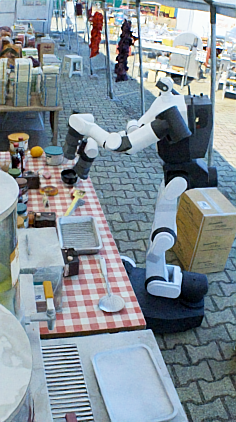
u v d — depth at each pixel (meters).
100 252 1.865
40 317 0.943
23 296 1.067
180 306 2.427
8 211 0.696
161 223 2.172
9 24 14.012
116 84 7.849
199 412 1.965
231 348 2.380
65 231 1.949
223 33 16.380
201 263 2.922
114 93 7.178
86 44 12.999
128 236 3.307
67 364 1.260
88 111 6.042
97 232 1.920
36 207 2.132
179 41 8.868
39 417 0.763
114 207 3.667
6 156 2.642
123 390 1.197
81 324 1.476
